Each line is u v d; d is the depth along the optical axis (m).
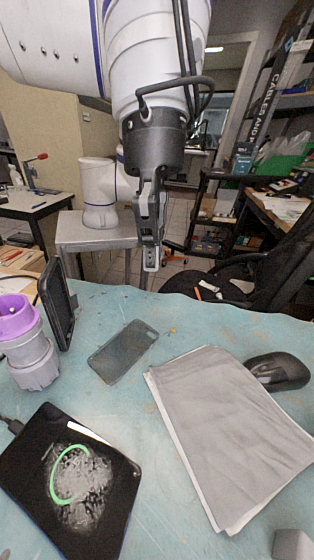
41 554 0.199
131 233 0.942
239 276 2.044
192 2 0.167
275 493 0.229
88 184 0.855
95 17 0.248
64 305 0.363
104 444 0.246
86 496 0.215
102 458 0.236
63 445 0.244
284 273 0.515
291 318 0.447
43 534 0.206
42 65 0.275
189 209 3.964
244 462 0.241
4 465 0.233
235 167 1.763
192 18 0.170
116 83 0.193
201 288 1.041
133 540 0.205
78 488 0.218
